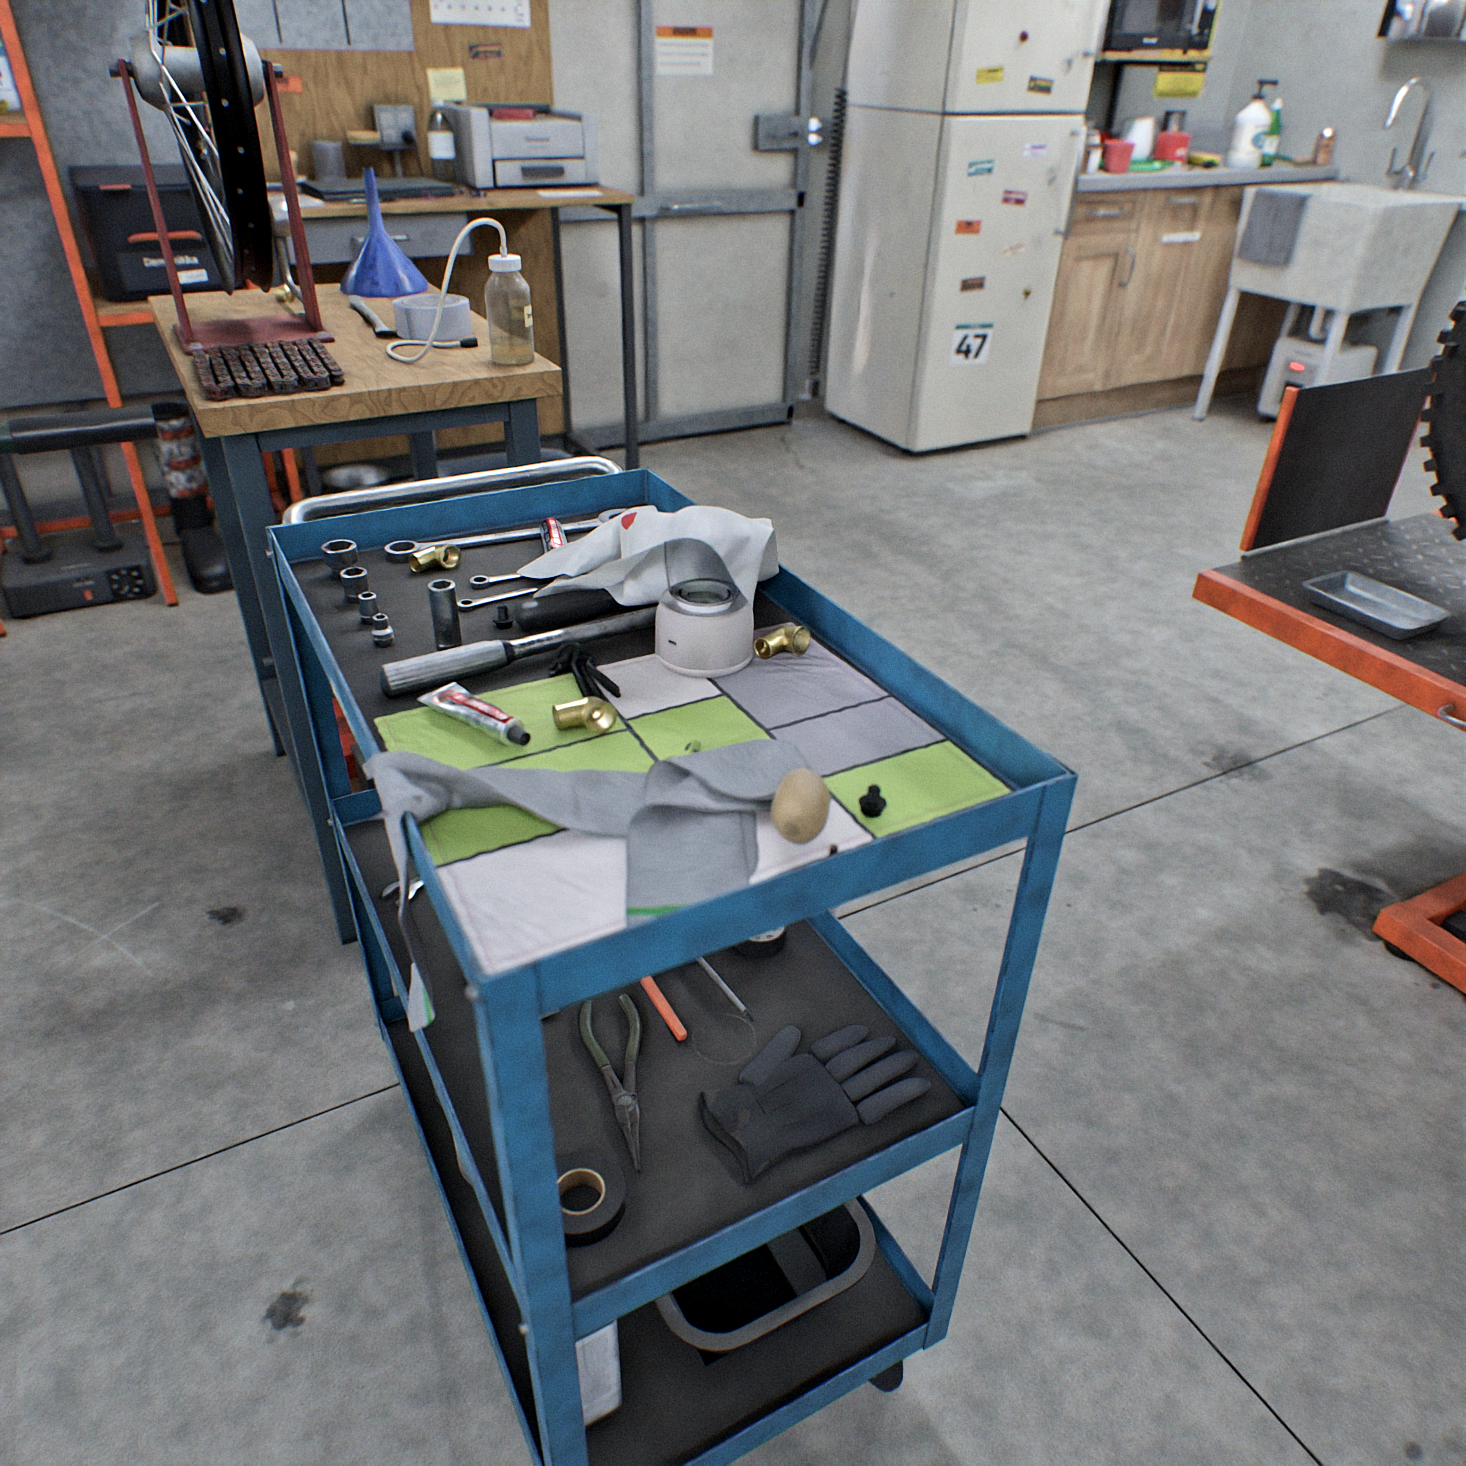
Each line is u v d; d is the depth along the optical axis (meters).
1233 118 4.584
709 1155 0.934
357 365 1.470
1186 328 4.320
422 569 1.105
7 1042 1.616
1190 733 2.415
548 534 1.155
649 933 0.627
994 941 1.842
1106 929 1.872
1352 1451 1.181
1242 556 2.004
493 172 2.885
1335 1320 1.303
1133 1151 1.497
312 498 1.164
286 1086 1.559
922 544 3.296
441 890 0.641
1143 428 4.350
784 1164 0.928
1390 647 1.700
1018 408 4.045
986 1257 1.361
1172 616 2.912
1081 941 1.846
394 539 1.169
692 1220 0.882
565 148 2.926
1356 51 4.093
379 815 0.706
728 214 3.764
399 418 1.435
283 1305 1.292
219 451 1.925
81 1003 1.684
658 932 0.630
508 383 1.453
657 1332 1.146
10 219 2.755
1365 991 1.761
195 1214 1.389
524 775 0.804
